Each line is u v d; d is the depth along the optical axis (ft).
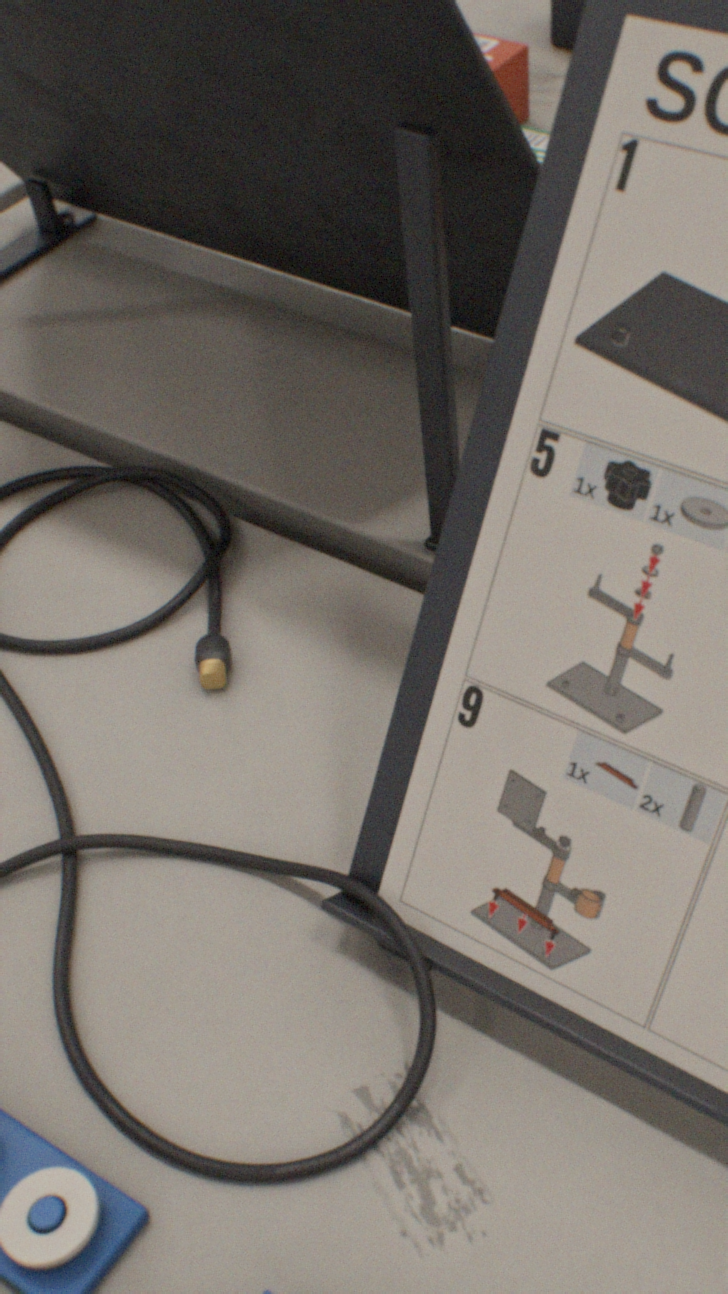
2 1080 1.489
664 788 1.369
